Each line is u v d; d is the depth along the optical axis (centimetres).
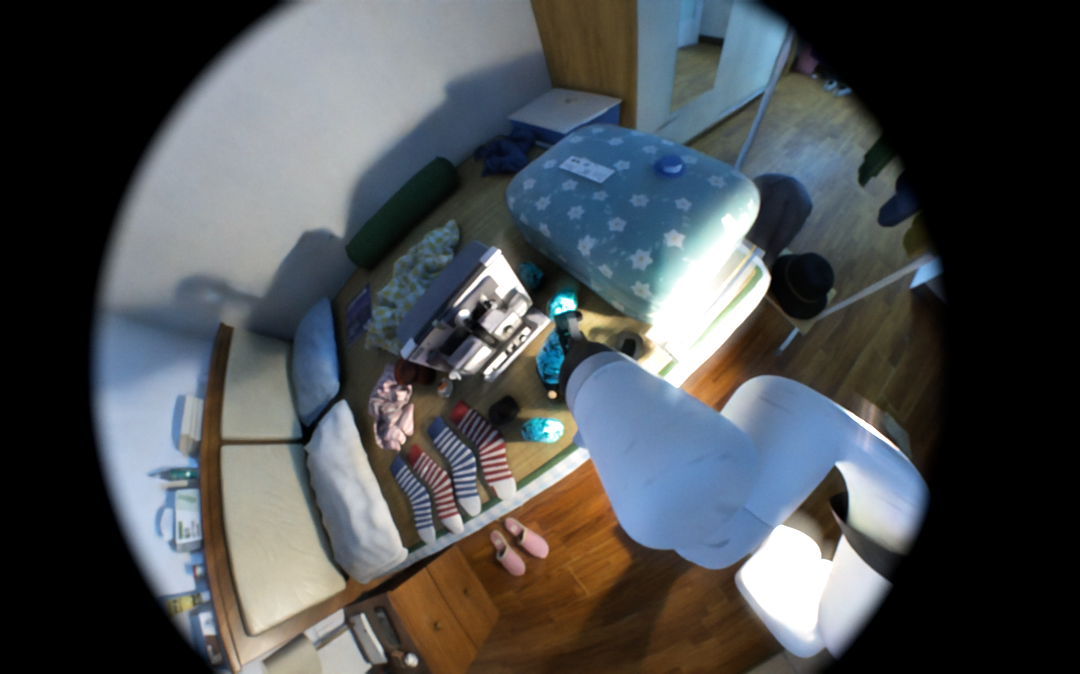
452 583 79.9
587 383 15.8
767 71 73.1
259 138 46.5
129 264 35.0
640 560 76.2
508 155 80.5
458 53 60.6
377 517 57.0
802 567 20.5
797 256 59.9
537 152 79.8
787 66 78.0
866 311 56.6
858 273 59.7
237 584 33.8
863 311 57.3
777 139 84.5
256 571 40.2
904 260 47.3
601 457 10.9
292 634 36.9
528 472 53.6
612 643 68.4
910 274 45.6
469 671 83.3
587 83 74.8
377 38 43.5
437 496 59.4
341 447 66.9
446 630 60.9
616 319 54.3
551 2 47.0
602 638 70.6
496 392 61.4
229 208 54.7
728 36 48.2
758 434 9.2
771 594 21.4
